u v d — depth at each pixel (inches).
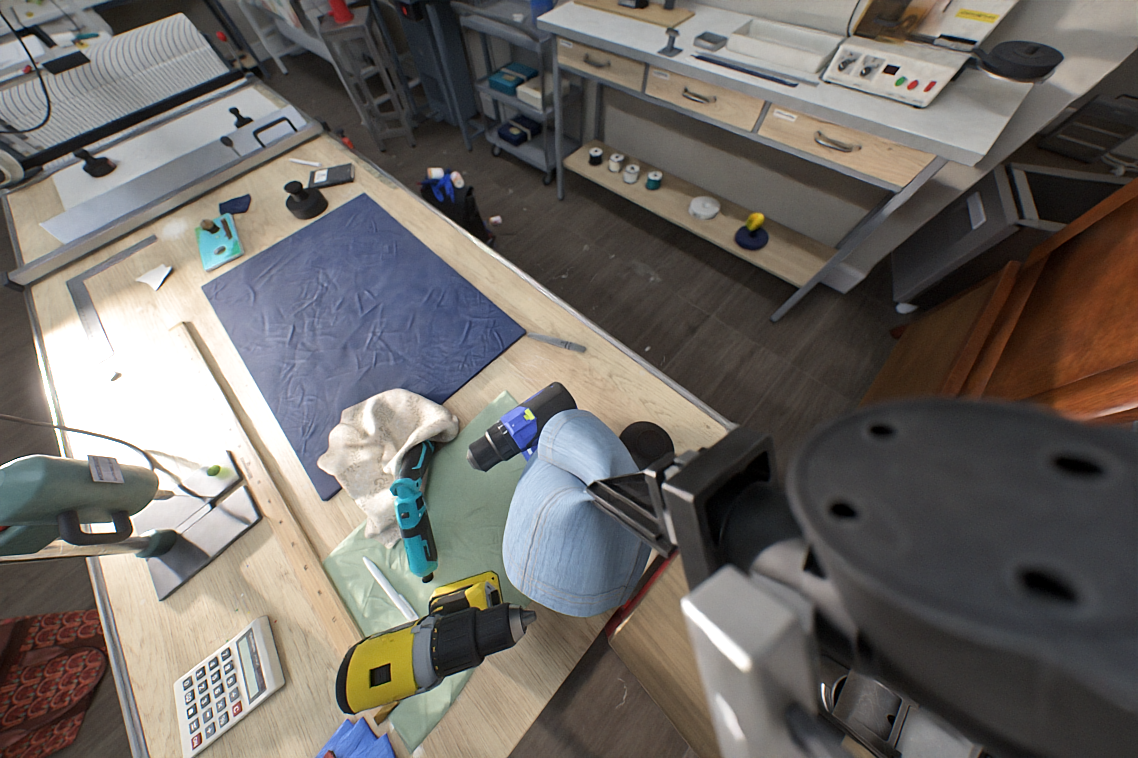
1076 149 77.67
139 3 114.98
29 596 52.64
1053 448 2.62
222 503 22.52
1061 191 50.45
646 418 23.38
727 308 67.40
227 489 23.05
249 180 40.83
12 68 67.34
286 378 26.85
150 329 30.80
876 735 11.11
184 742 17.01
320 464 22.47
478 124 102.09
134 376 28.46
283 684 17.95
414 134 106.66
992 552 2.42
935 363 43.71
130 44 50.98
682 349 63.95
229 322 30.07
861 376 58.77
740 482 6.80
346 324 28.94
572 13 54.70
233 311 30.65
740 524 6.14
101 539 15.23
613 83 55.18
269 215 37.32
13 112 47.20
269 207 38.00
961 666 2.56
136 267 34.97
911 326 57.29
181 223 37.88
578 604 10.58
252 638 18.47
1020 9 34.99
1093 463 2.50
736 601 4.04
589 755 39.87
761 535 5.79
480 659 11.87
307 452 23.83
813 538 3.15
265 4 99.20
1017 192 47.16
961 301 49.49
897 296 60.33
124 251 36.22
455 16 84.74
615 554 11.16
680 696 15.92
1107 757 2.23
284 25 114.29
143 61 52.13
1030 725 2.63
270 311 30.31
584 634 18.13
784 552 5.42
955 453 2.97
